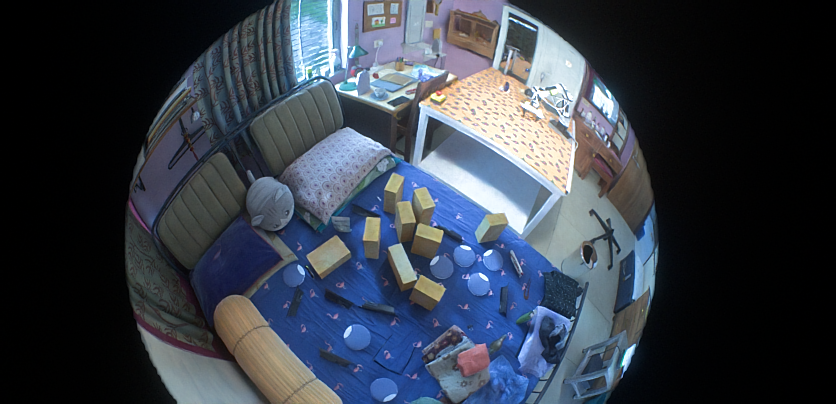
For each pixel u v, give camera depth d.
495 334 1.077
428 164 1.828
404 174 1.469
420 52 2.189
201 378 0.500
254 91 1.038
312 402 0.737
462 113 1.318
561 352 0.954
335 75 1.629
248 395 0.732
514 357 1.019
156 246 0.789
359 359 1.017
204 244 1.092
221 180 1.041
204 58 0.457
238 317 0.857
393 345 1.052
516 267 1.212
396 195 1.211
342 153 1.303
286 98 1.187
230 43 0.574
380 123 1.650
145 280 0.516
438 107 1.328
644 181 1.232
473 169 1.835
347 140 1.352
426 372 0.998
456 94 1.433
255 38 0.710
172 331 0.579
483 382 0.868
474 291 1.160
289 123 1.227
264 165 1.686
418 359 1.026
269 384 0.741
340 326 1.080
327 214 1.241
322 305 1.119
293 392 0.742
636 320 0.893
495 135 1.243
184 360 0.475
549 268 1.237
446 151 1.907
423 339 1.068
